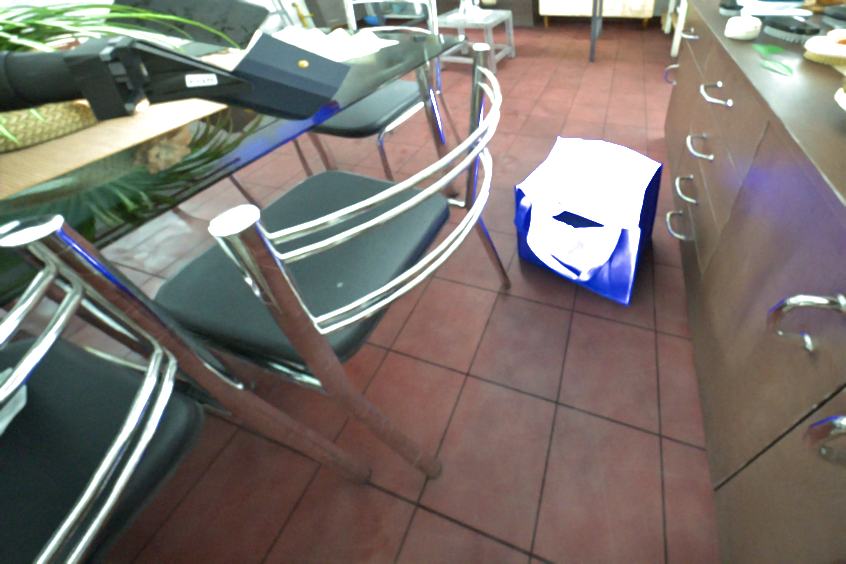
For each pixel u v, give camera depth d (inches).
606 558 20.67
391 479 23.99
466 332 32.78
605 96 79.40
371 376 29.71
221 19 34.07
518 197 34.22
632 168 39.58
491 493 23.23
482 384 28.92
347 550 21.25
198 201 50.93
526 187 35.26
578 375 29.30
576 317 33.74
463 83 89.25
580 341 31.74
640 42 117.58
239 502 23.22
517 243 38.87
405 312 34.74
